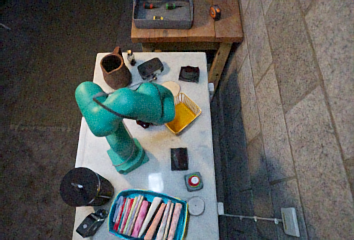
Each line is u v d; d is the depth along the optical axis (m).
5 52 2.303
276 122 0.889
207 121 1.114
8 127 2.009
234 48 1.473
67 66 2.230
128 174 1.023
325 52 0.601
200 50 2.002
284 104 0.825
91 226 0.831
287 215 0.774
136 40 1.285
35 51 2.297
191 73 1.149
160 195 0.967
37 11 2.501
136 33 1.273
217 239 0.928
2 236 1.694
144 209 0.838
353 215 0.510
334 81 0.568
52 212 1.754
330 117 0.586
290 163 0.784
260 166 1.050
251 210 1.169
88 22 2.432
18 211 1.757
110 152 0.982
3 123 2.023
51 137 1.974
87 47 2.310
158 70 1.174
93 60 2.256
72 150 1.932
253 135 1.142
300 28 0.717
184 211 0.919
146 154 1.055
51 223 1.726
